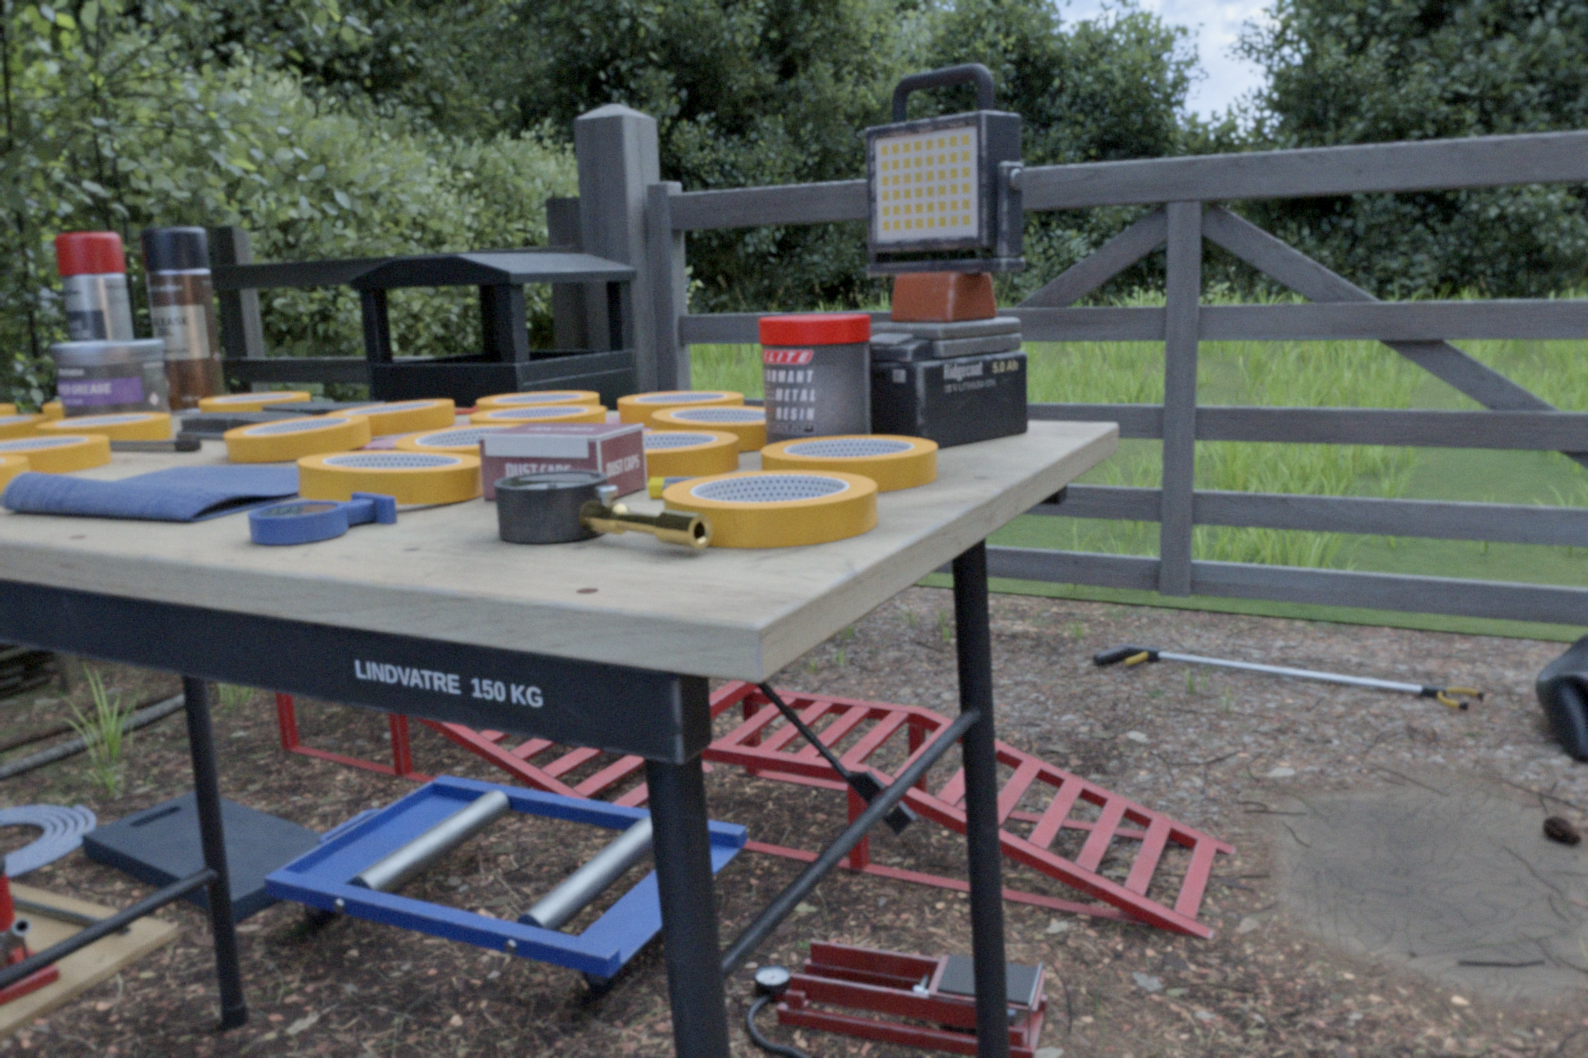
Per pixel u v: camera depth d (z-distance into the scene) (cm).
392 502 65.0
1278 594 292.4
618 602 47.6
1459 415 267.2
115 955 173.1
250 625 57.7
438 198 1103.1
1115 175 287.8
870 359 85.8
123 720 252.6
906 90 88.2
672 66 1579.5
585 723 49.3
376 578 53.0
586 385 315.2
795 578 50.4
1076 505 310.7
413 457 76.5
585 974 163.7
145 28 779.9
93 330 132.7
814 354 79.2
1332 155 266.1
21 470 81.8
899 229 88.9
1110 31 1843.2
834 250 1784.6
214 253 432.5
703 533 55.1
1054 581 317.4
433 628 51.5
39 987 164.7
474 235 1140.3
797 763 195.5
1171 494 297.0
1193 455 293.0
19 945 162.5
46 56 355.9
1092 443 88.5
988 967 100.3
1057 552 315.6
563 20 1590.1
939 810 185.9
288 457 90.8
